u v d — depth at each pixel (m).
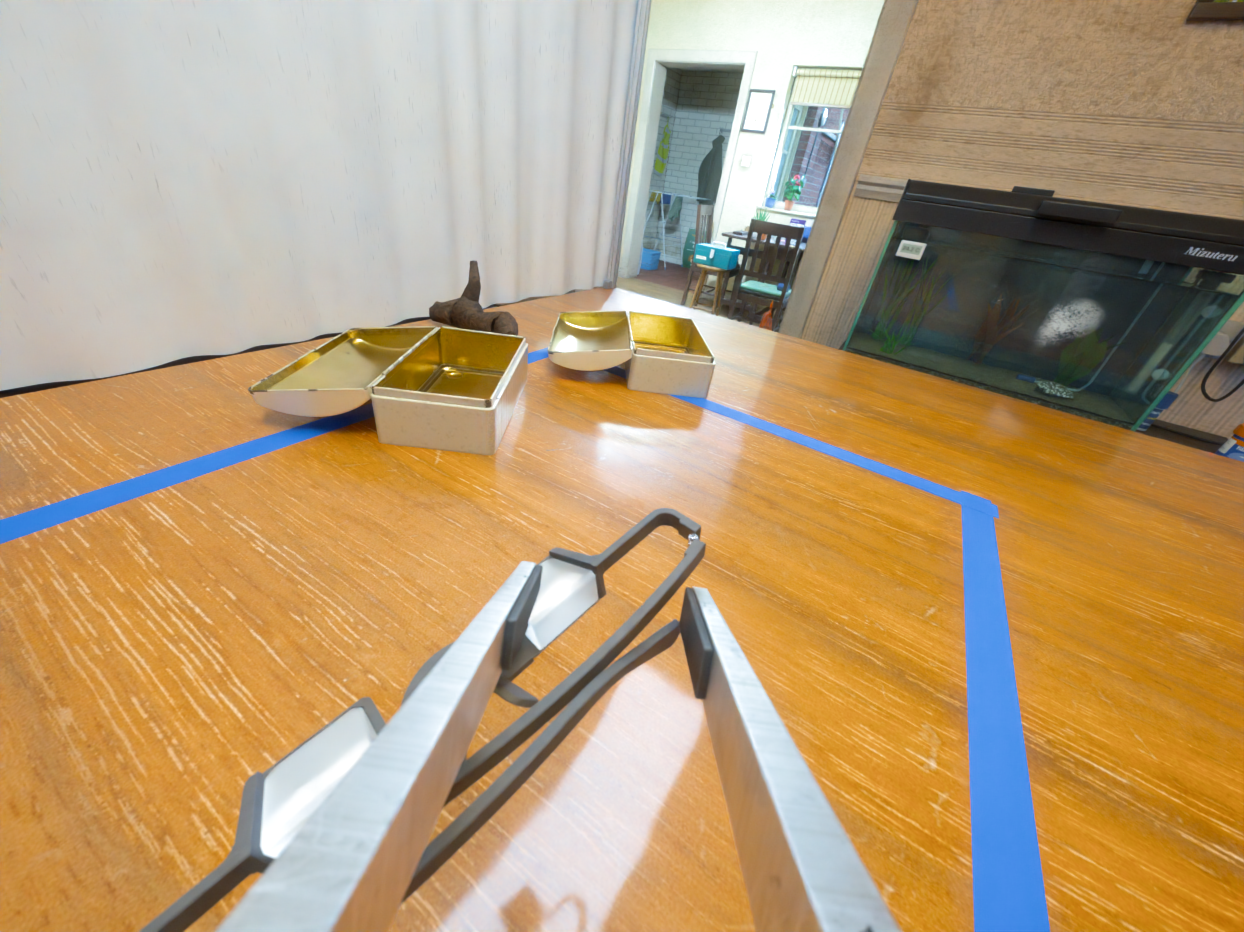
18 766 0.210
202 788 0.212
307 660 0.269
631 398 0.640
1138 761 0.281
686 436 0.565
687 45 4.344
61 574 0.296
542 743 0.093
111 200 0.472
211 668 0.258
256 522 0.355
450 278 0.821
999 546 0.453
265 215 0.571
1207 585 0.443
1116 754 0.283
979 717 0.293
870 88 1.245
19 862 0.184
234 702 0.244
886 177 1.301
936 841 0.231
